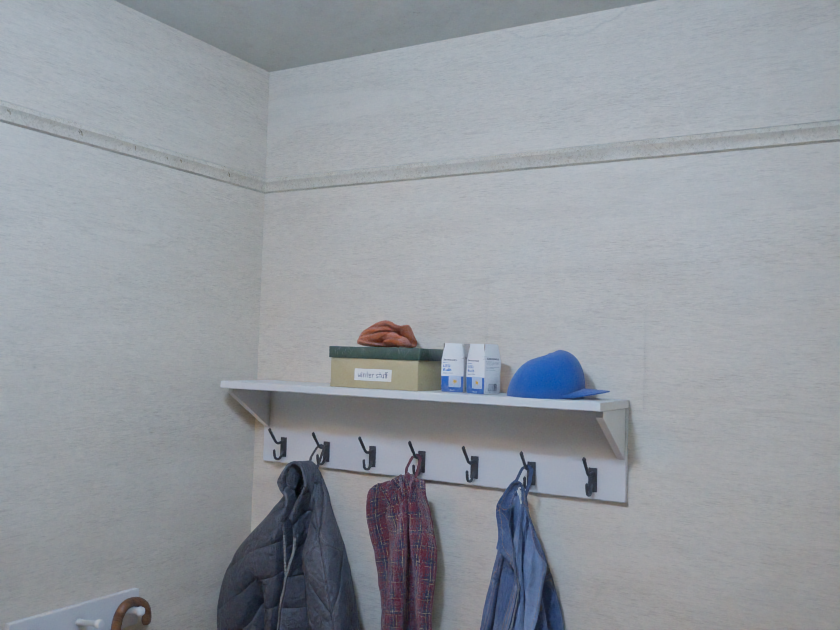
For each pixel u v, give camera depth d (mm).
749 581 1824
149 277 2198
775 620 1794
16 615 1876
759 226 1854
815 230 1797
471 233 2216
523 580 1976
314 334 2459
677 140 1933
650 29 2003
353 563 2345
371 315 2361
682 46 1962
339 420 2375
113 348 2100
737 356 1862
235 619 2298
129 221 2141
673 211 1951
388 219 2350
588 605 2001
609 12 2057
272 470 2510
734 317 1870
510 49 2188
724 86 1909
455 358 2073
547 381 1890
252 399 2438
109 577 2093
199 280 2352
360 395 2112
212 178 2387
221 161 2424
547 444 2057
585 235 2056
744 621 1825
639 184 1996
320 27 2231
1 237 1841
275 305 2539
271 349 2538
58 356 1965
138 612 2050
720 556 1857
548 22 2138
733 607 1838
